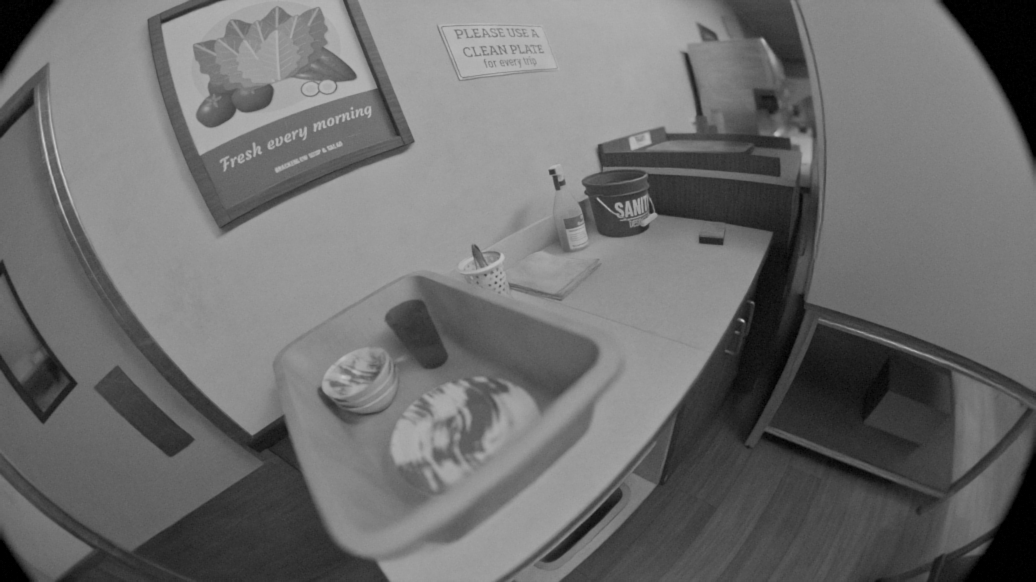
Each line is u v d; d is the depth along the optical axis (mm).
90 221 299
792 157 848
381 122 648
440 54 659
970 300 182
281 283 634
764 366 1321
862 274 435
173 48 269
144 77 261
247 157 497
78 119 184
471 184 859
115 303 377
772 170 691
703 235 811
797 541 594
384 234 756
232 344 590
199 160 422
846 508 573
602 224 1003
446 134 762
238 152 481
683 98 1485
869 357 848
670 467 880
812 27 216
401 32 574
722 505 871
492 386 527
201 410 550
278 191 553
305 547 859
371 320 684
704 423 1017
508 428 456
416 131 712
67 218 247
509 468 268
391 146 670
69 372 314
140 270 413
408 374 690
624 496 828
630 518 971
